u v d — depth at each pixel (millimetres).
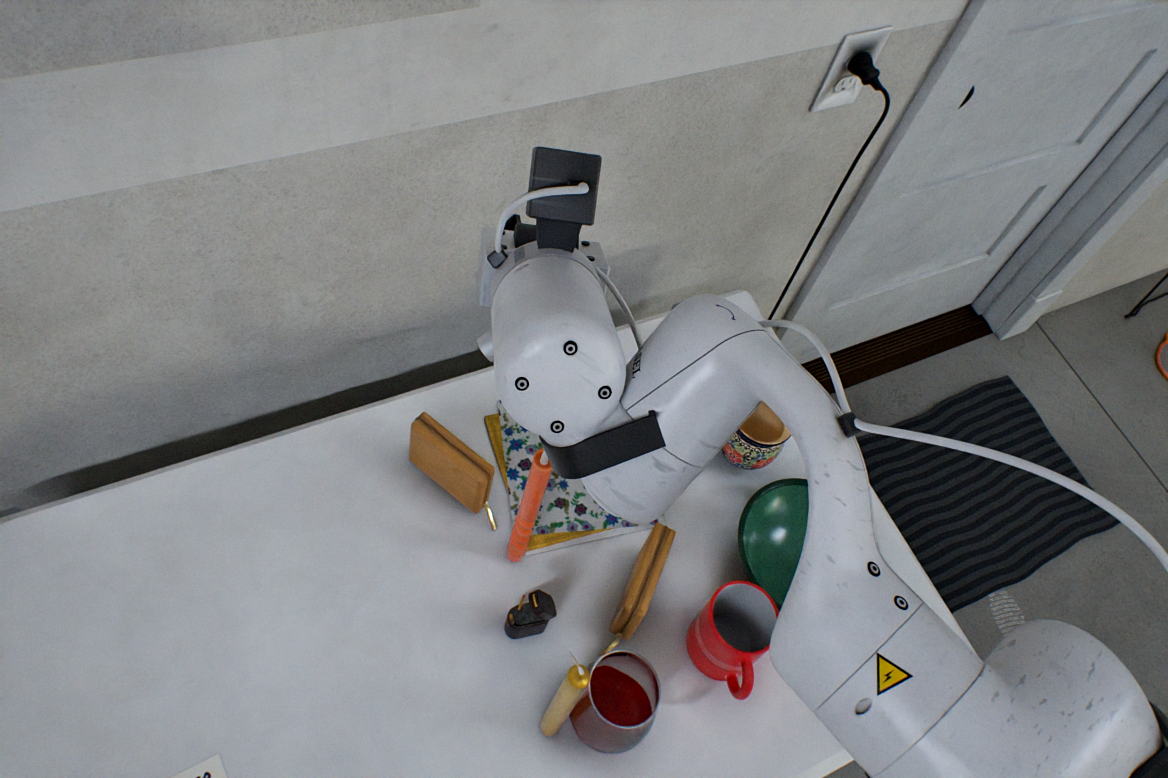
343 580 1076
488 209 1206
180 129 903
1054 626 531
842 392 544
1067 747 477
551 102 1101
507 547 1110
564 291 555
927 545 2252
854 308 2304
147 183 936
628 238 1409
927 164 1901
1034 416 2507
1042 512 2364
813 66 1276
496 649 1070
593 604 1118
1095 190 2258
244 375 1253
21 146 844
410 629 1063
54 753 937
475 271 1300
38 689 963
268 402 1328
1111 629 2240
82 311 1033
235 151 952
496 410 1224
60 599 1009
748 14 1135
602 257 678
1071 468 2444
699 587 1155
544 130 1134
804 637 505
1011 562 2270
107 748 948
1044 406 2546
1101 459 2491
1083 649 513
